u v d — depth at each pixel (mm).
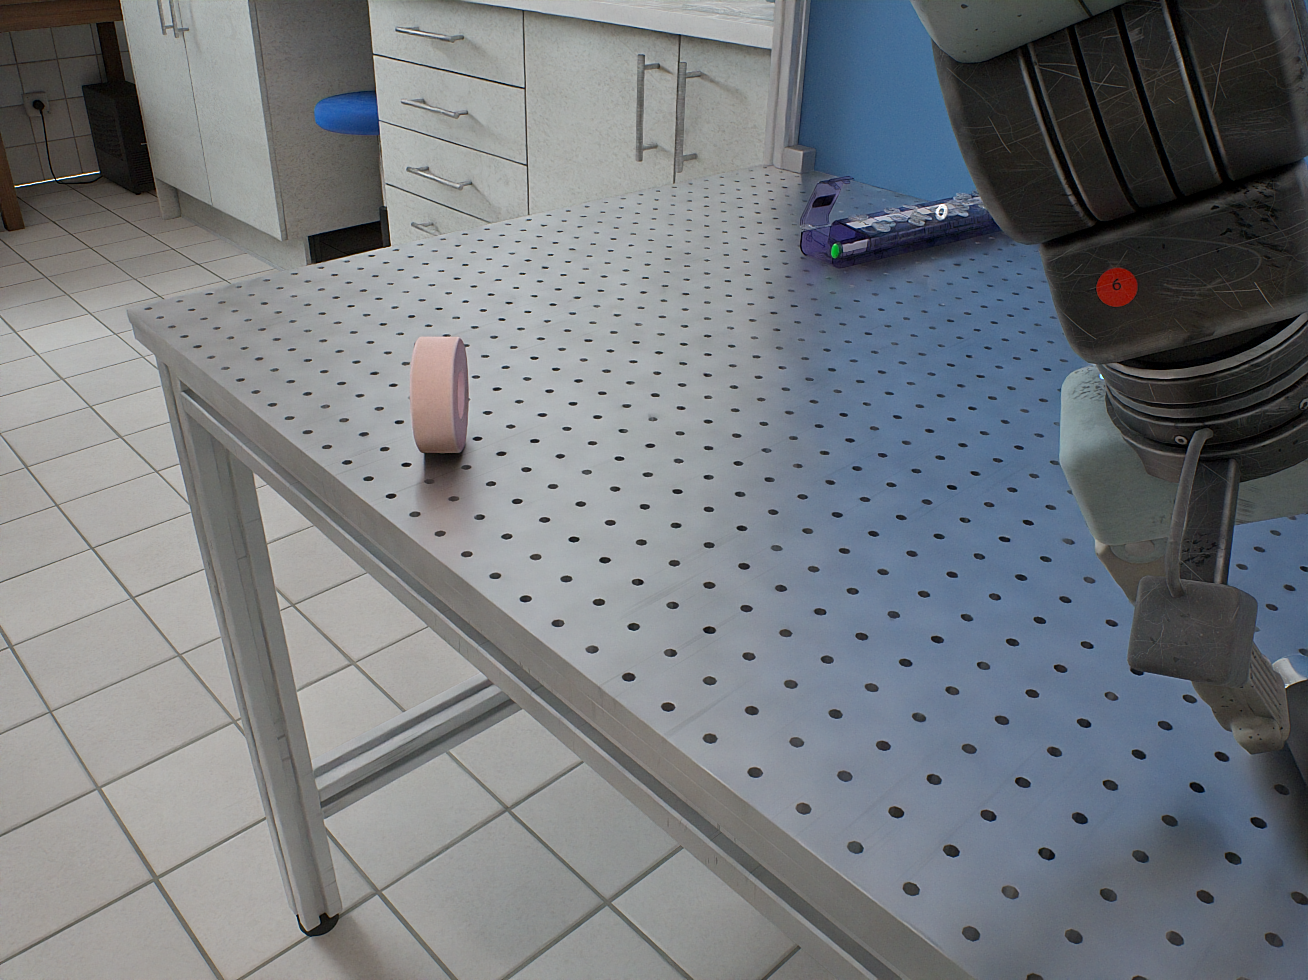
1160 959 346
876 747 431
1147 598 252
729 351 780
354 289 875
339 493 613
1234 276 249
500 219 2130
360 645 1666
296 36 2730
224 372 729
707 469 627
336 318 819
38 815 1346
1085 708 454
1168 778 418
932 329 829
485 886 1278
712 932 1229
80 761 1432
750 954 1204
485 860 1311
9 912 1215
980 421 692
